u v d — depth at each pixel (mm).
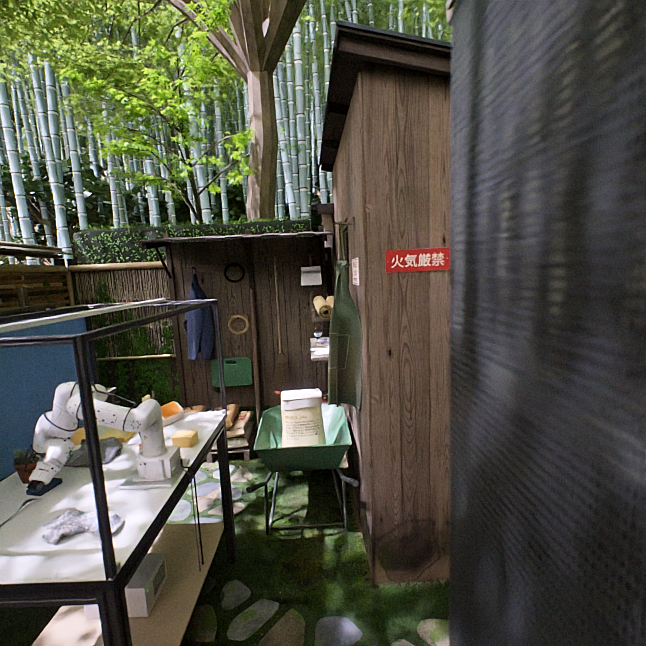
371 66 1599
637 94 309
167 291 3681
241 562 2137
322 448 2234
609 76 335
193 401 3786
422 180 1673
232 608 1844
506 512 557
